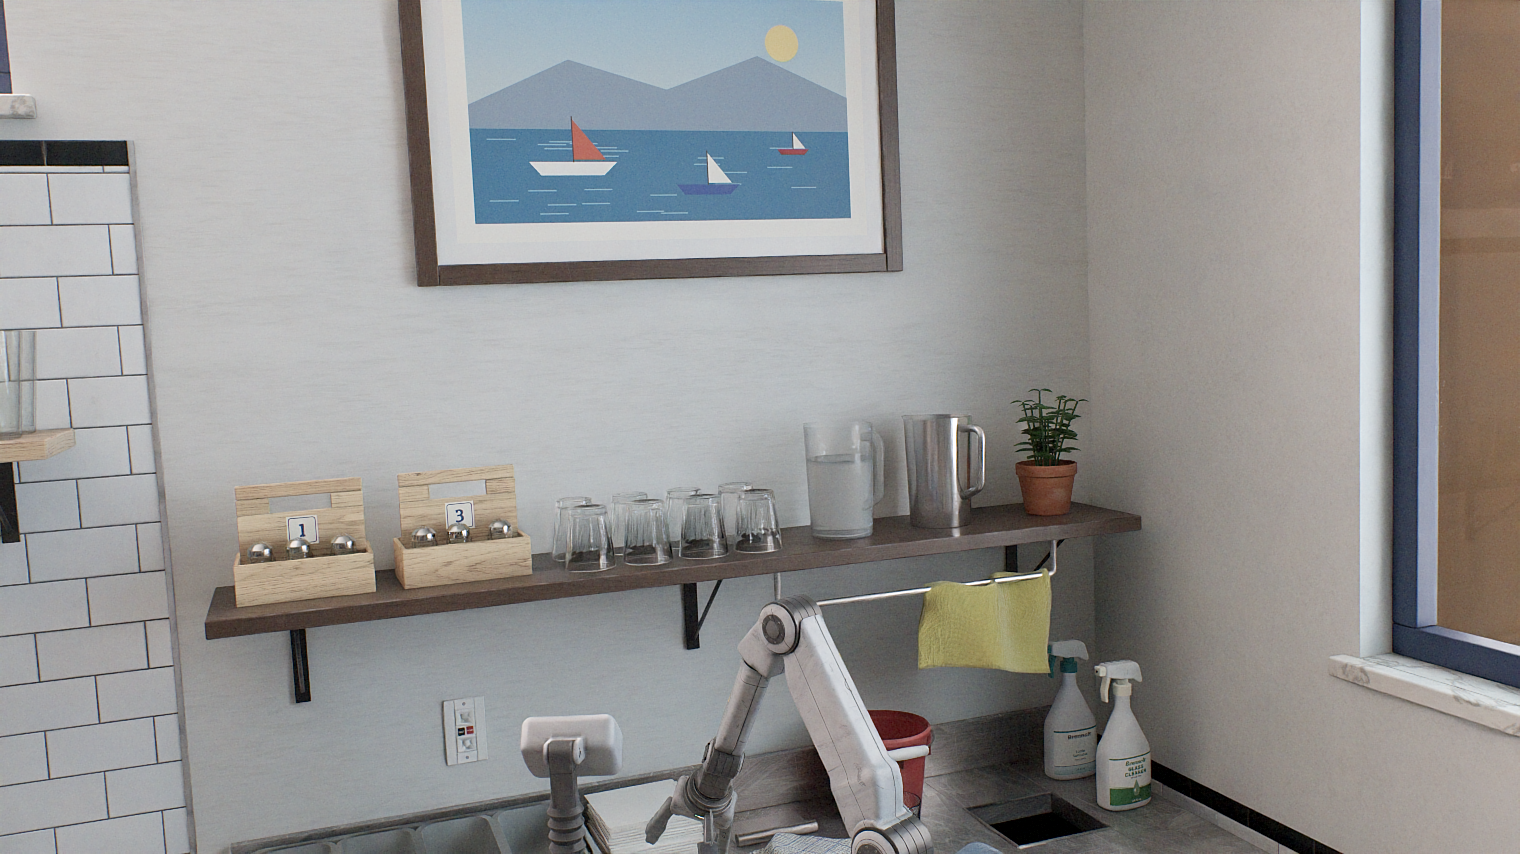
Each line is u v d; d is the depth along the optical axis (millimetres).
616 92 2195
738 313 2316
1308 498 2049
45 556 1955
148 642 2014
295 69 2027
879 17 2344
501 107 2130
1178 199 2293
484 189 2130
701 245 2269
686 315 2282
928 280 2445
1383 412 1953
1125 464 2499
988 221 2481
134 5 1941
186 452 2013
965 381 2490
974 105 2452
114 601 1993
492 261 2144
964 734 2523
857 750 1508
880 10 2343
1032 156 2505
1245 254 2143
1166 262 2337
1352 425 1952
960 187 2455
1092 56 2502
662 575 2020
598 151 2192
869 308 2407
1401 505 1953
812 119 2324
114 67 1938
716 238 2278
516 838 2176
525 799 2223
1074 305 2564
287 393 2059
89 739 1995
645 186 2225
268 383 2048
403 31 2057
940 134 2431
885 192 2374
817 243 2346
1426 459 1925
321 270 2063
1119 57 2422
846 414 2406
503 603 1935
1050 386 2558
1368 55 1891
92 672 1990
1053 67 2506
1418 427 1915
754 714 1643
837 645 2436
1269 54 2058
